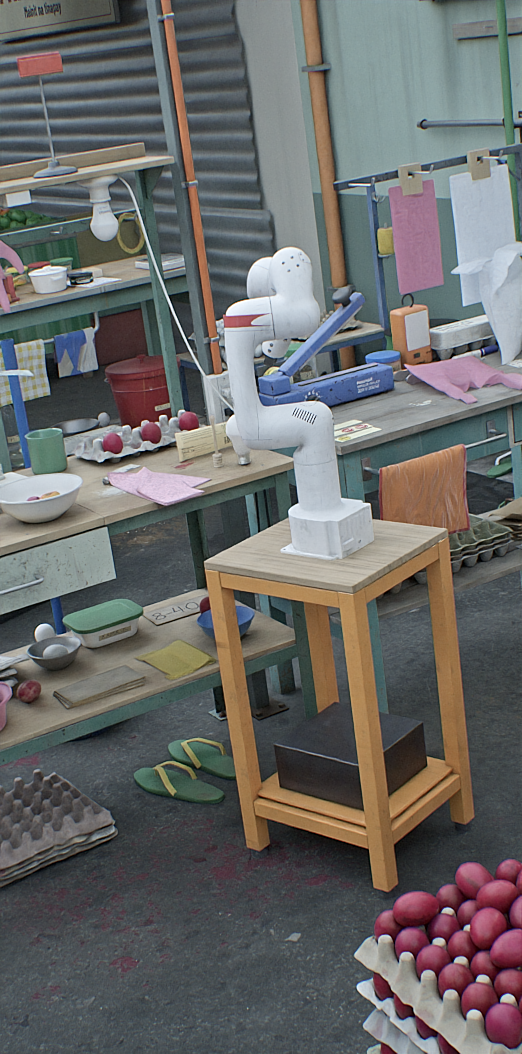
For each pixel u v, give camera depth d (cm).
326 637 311.2
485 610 410.2
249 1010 257.1
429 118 551.7
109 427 539.0
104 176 312.4
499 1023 170.5
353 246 617.8
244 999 260.2
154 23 316.3
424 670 378.6
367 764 274.1
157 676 312.6
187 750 344.3
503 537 361.6
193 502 301.0
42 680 318.5
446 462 324.5
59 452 322.5
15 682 318.0
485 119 518.3
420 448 328.8
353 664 267.7
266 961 269.9
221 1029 253.2
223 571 281.0
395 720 298.9
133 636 335.4
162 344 342.5
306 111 619.7
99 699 305.3
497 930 182.3
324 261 639.8
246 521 511.1
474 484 517.1
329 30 589.9
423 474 321.6
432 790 293.3
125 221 329.6
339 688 375.0
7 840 311.1
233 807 324.8
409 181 358.1
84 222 324.7
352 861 297.9
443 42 533.0
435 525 327.0
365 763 274.3
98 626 328.0
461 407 331.9
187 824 320.4
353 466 319.9
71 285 525.0
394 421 328.0
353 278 624.4
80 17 754.3
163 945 278.9
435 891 284.1
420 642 395.5
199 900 291.7
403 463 319.8
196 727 364.6
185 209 328.1
